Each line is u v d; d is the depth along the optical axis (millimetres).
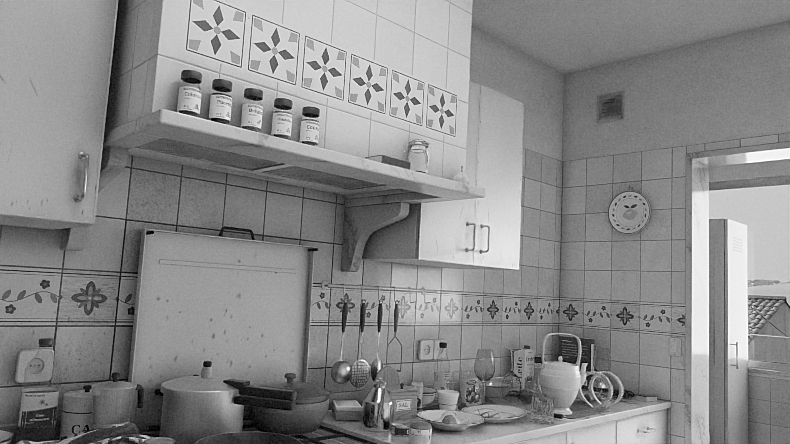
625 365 3006
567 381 2320
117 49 1455
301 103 1514
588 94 3330
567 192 3346
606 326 3099
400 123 1751
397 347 2460
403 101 1762
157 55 1269
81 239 1599
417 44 1813
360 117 1647
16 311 1546
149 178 1794
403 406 2110
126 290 1735
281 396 1606
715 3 2550
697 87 2914
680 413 2797
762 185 4231
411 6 1802
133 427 1468
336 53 1597
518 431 2022
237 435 1616
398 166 1643
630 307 3020
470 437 1900
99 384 1483
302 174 1938
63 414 1526
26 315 1561
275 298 2040
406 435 1862
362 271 2347
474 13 2760
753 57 2750
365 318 2349
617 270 3091
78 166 1349
